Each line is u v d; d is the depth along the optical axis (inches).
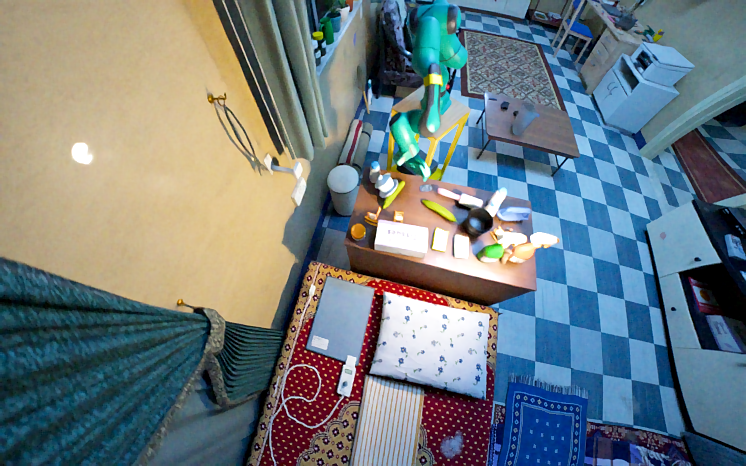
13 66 9.59
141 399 17.62
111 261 18.03
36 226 12.23
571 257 65.80
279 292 55.07
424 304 45.32
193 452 26.68
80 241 15.30
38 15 9.91
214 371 27.06
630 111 76.87
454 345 40.63
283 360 46.28
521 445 48.03
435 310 44.34
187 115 22.66
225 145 29.10
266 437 40.72
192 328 22.41
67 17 11.01
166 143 21.12
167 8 17.19
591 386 51.03
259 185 38.62
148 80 17.78
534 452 46.94
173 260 24.75
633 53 73.19
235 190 32.96
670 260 53.91
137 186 19.22
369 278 52.31
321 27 49.65
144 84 17.54
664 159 78.84
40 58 10.45
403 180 46.23
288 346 47.33
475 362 39.78
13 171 10.54
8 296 7.64
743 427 36.71
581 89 99.13
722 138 82.01
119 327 14.96
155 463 21.01
